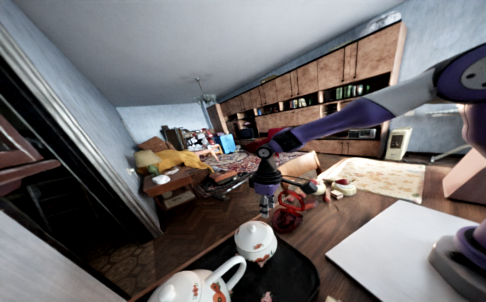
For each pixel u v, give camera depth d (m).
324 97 2.446
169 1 1.171
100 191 0.961
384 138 2.174
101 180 0.953
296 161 0.790
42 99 0.745
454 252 0.226
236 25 1.582
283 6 1.416
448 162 1.739
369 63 1.775
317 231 0.367
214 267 0.313
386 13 1.744
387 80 1.974
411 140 2.079
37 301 0.237
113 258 1.088
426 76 0.139
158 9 1.229
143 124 4.851
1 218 0.254
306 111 2.690
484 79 0.117
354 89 2.044
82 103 1.175
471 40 1.432
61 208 2.200
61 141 0.808
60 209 2.168
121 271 0.968
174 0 1.169
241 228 0.328
